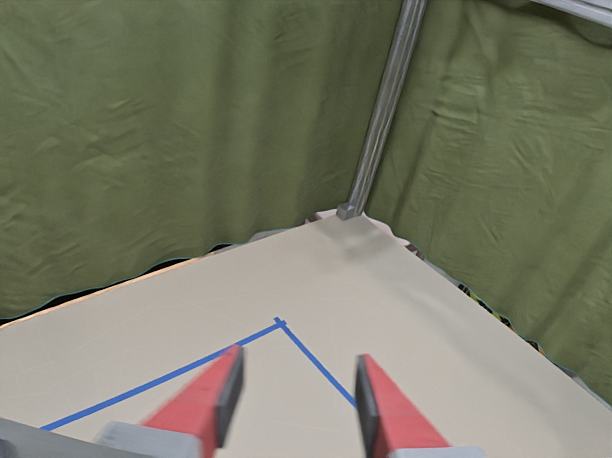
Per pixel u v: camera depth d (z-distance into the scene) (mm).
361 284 895
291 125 833
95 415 519
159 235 776
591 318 697
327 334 754
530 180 762
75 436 481
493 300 892
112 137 578
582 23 575
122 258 727
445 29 797
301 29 700
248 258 894
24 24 395
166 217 763
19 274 582
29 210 550
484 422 637
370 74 905
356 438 583
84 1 430
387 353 741
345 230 1064
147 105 593
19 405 489
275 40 667
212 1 548
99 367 588
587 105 617
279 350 702
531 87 685
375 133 973
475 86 793
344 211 1085
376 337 770
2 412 470
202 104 651
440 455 63
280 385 641
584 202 674
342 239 1027
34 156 509
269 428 572
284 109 796
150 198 706
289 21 668
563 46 613
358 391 104
